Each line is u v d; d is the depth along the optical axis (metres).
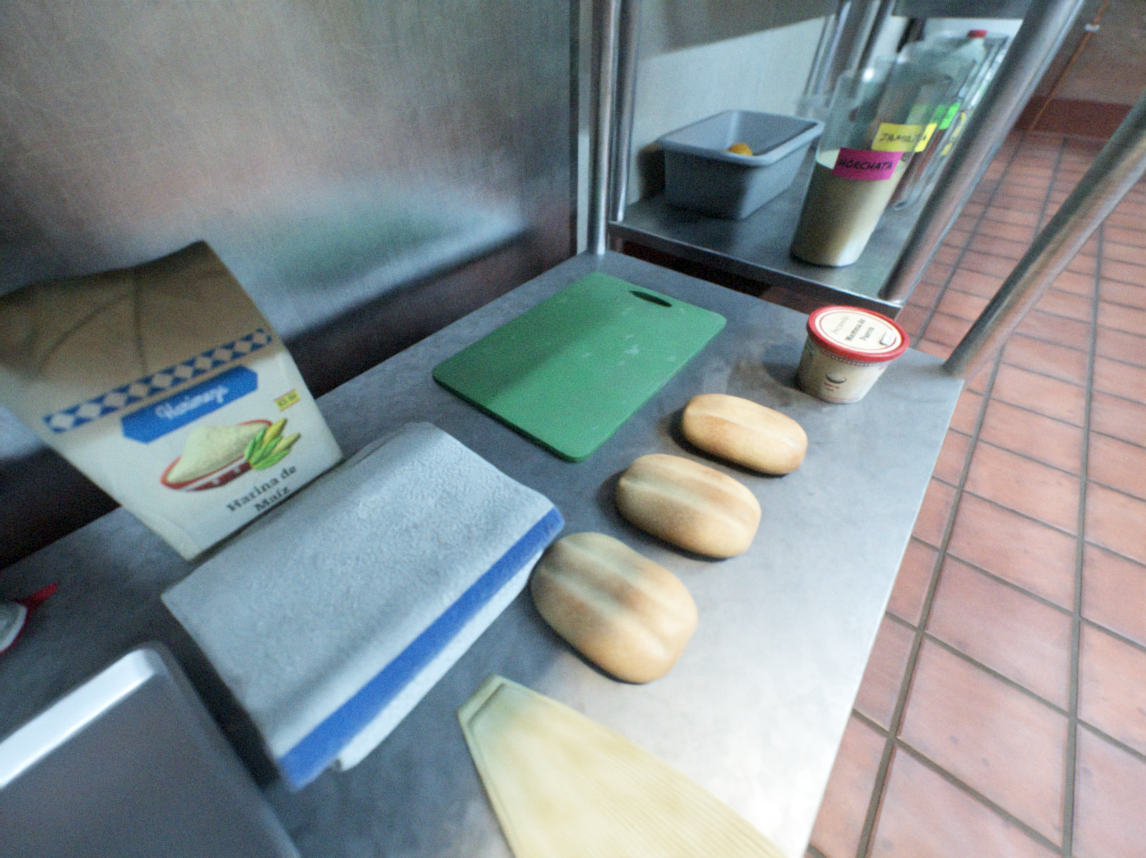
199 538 0.382
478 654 0.380
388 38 0.561
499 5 0.650
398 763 0.328
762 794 0.315
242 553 0.361
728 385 0.620
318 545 0.368
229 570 0.351
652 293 0.771
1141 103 0.429
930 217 0.679
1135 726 0.564
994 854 0.484
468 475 0.415
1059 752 0.545
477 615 0.365
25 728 0.325
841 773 0.529
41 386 0.280
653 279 0.828
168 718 0.348
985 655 0.619
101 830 0.305
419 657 0.308
